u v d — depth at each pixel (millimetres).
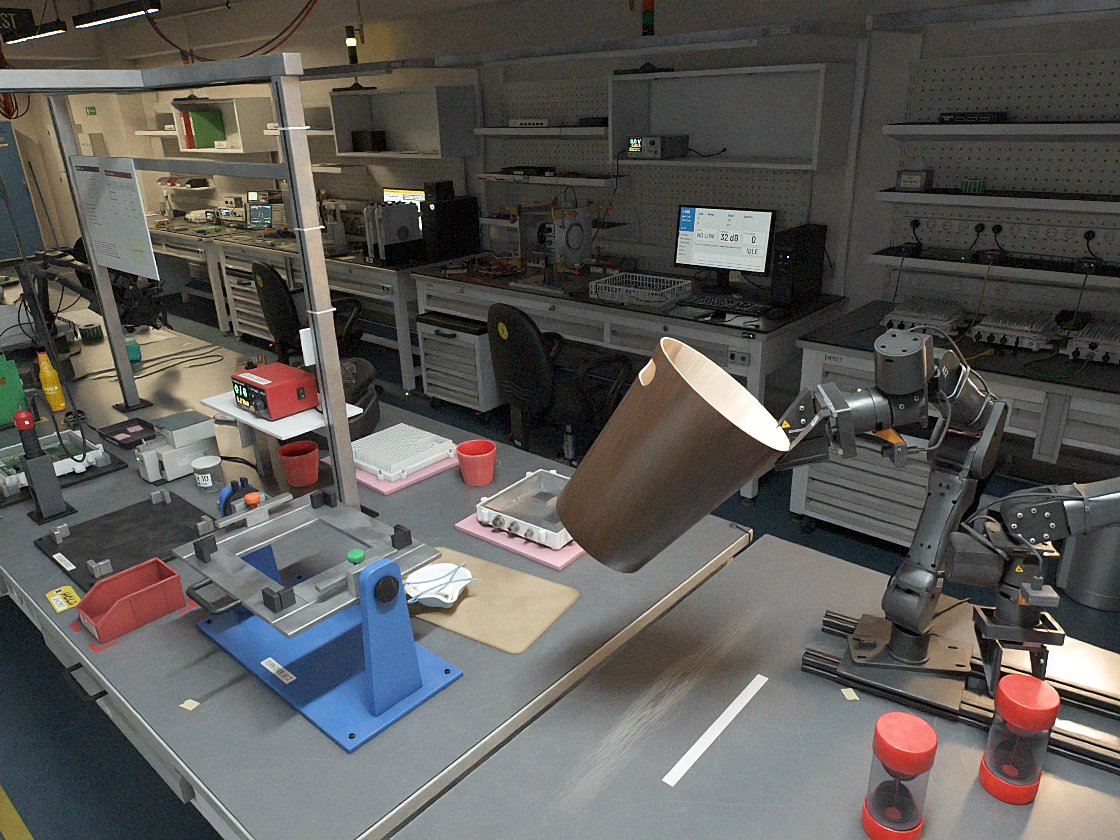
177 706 1361
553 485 2027
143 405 2764
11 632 3003
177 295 8511
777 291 3742
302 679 1400
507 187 5229
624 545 1100
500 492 1939
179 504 2039
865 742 1235
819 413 1045
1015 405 2820
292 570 1751
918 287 3648
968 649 1376
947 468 1275
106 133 8670
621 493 1070
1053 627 1121
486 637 1503
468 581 1594
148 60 8059
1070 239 3216
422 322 4815
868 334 3301
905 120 3514
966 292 3519
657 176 4443
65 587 1714
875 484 3172
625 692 1357
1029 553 1107
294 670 1423
